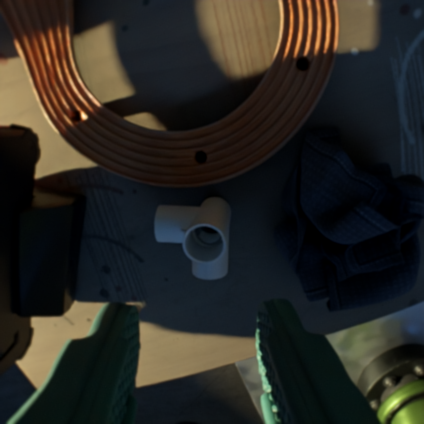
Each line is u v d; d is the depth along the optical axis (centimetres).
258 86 22.0
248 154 23.5
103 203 26.9
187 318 30.5
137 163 23.7
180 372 32.6
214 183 24.4
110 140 23.3
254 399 55.1
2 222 19.8
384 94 24.0
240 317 30.4
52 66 21.4
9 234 21.1
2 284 21.3
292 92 22.2
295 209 22.4
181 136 23.2
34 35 20.6
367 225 20.3
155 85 23.9
